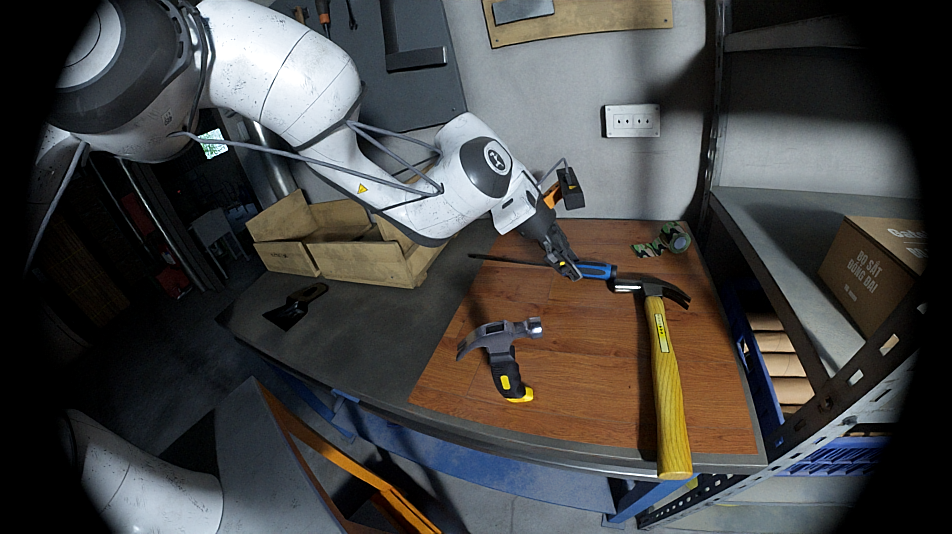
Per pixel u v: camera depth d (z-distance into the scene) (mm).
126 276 4378
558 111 622
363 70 668
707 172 533
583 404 339
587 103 586
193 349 1967
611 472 293
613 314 452
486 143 353
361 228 932
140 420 1314
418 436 970
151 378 1704
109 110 97
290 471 292
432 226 395
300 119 223
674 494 640
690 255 517
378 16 564
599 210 733
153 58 105
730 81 408
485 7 512
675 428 248
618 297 480
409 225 402
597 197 714
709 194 532
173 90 140
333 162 290
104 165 2692
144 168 1915
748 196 475
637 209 689
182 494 207
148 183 1988
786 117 406
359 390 429
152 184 2014
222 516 233
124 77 94
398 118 729
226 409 388
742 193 490
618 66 510
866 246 183
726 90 421
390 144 833
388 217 393
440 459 881
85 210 3481
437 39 568
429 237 413
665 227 545
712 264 681
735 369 302
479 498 882
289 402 1391
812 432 173
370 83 687
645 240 595
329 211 976
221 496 253
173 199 6057
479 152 341
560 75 569
